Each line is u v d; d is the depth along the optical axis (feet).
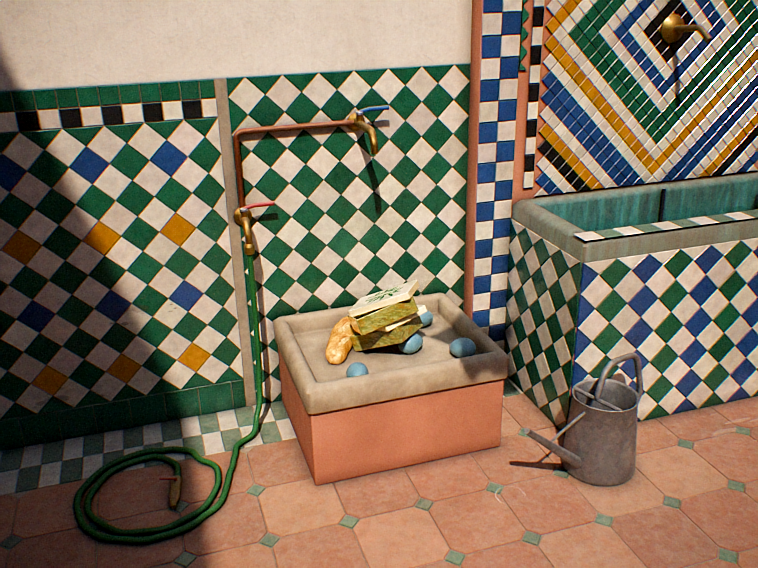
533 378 7.630
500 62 7.001
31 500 6.439
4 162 6.214
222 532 6.032
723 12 7.533
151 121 6.458
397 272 7.720
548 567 5.618
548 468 6.720
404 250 7.654
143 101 6.376
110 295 6.888
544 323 7.253
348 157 7.113
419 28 6.899
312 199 7.153
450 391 6.616
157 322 7.121
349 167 7.152
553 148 7.505
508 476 6.625
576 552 5.758
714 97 7.868
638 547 5.798
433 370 6.450
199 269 7.061
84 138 6.336
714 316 7.167
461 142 7.422
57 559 5.789
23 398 6.987
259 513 6.233
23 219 6.423
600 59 7.301
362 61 6.847
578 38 7.157
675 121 7.827
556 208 7.554
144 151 6.523
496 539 5.903
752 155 8.300
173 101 6.456
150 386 7.334
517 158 7.437
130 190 6.607
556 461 6.810
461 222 7.740
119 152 6.472
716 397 7.579
